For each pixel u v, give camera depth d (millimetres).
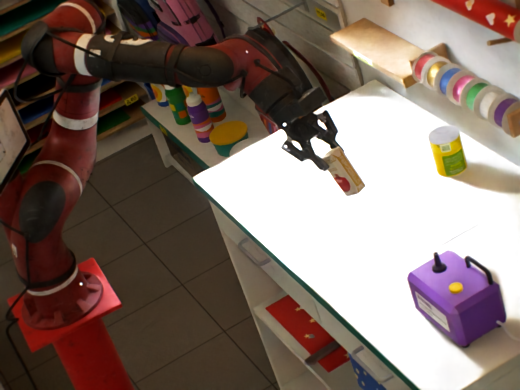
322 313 3037
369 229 3045
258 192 3302
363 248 2993
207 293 4508
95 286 3222
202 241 4769
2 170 2970
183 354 4279
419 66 3090
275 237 3125
